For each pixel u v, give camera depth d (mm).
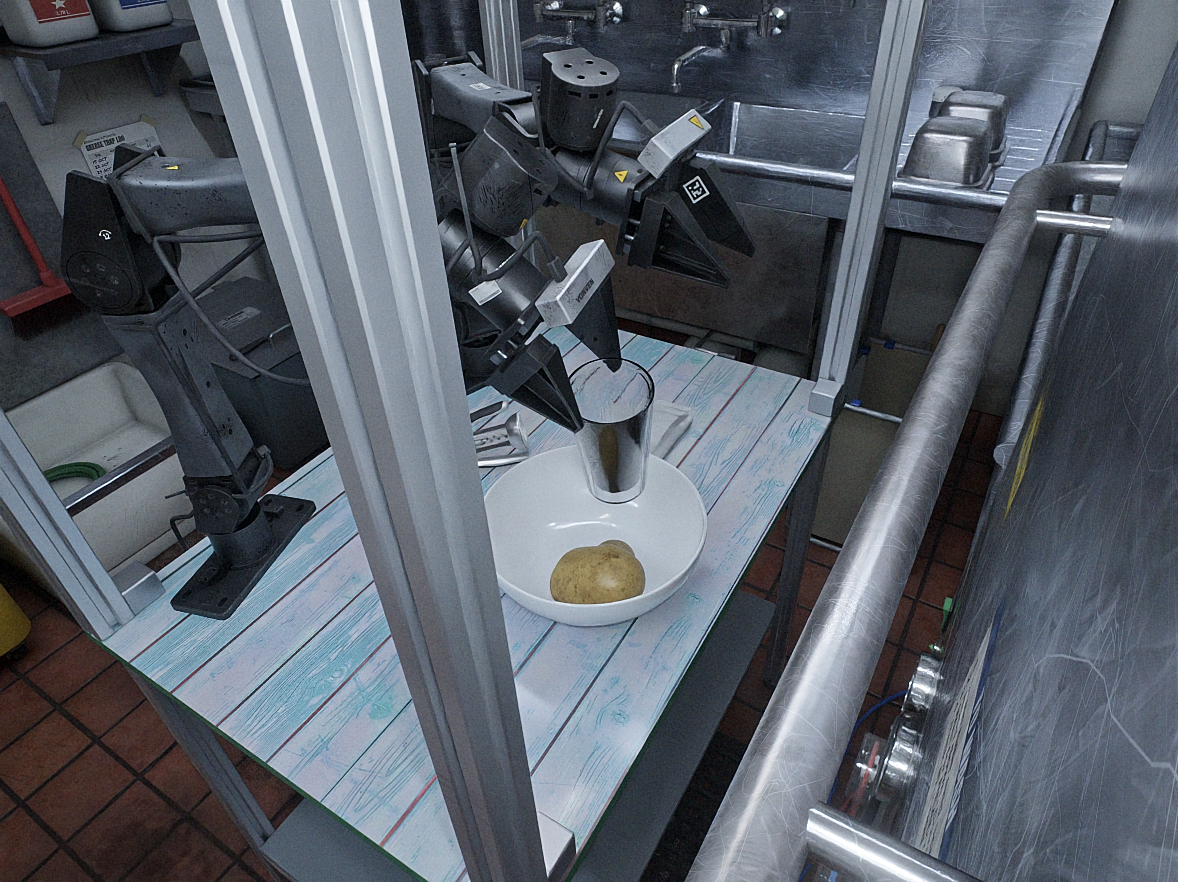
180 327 697
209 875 1308
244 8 195
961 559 1821
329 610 824
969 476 2059
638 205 675
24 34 1691
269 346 2082
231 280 2486
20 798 1434
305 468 1024
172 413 728
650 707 715
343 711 724
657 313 1675
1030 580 320
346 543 906
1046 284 1015
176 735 949
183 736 933
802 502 1242
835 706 231
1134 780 125
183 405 722
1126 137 1554
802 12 1746
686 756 1210
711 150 1887
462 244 596
